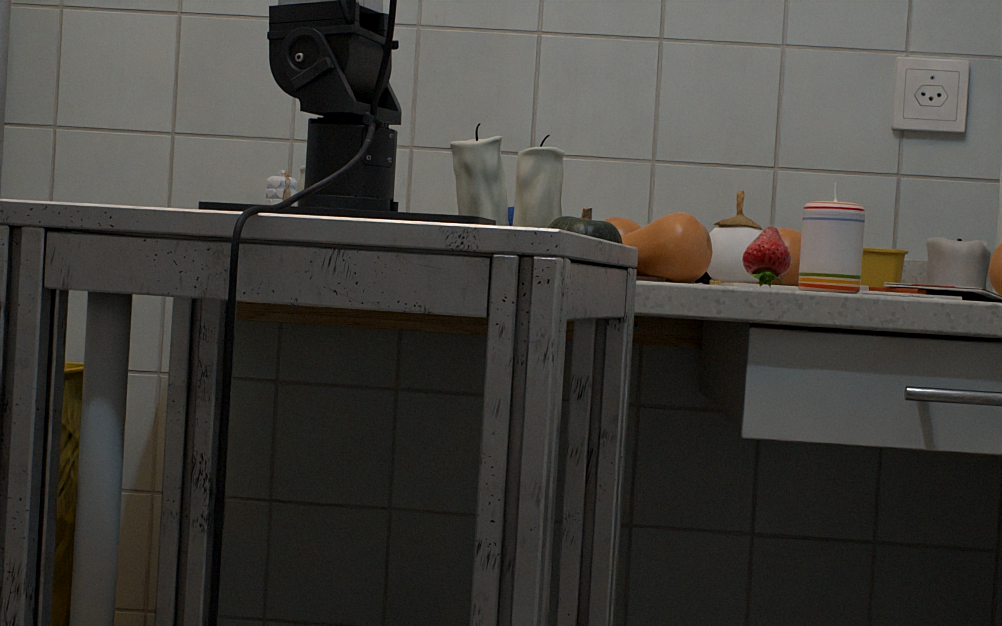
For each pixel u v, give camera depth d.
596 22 2.112
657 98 2.111
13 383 1.066
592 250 1.107
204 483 1.359
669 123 2.110
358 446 2.139
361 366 2.136
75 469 1.892
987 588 2.102
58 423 1.097
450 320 2.101
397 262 1.014
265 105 2.136
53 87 2.149
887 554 2.108
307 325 2.139
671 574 2.122
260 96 2.136
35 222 1.062
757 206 2.107
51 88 2.149
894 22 2.094
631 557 2.124
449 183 2.126
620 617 2.126
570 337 2.094
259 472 2.146
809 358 1.469
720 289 1.457
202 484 1.359
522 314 1.004
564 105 2.117
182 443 1.363
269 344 2.142
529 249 0.995
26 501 1.065
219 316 1.356
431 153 2.126
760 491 2.114
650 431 2.120
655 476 2.120
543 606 1.021
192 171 2.142
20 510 1.066
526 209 1.584
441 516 2.135
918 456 2.103
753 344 1.471
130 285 1.051
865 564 2.109
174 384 1.363
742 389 1.515
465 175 1.485
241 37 2.136
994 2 2.087
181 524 1.370
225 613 2.152
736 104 2.106
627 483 2.122
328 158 1.166
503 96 2.120
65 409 1.838
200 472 1.359
